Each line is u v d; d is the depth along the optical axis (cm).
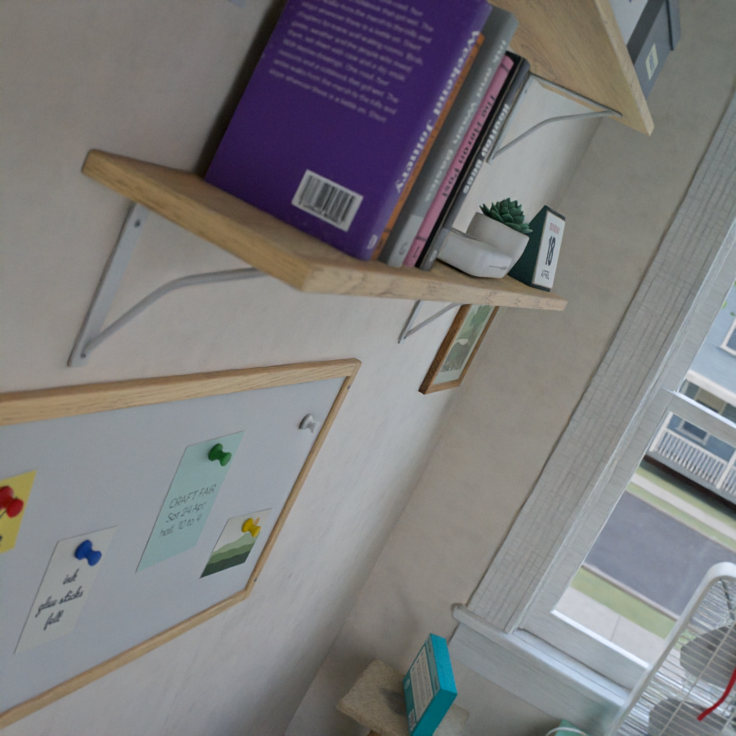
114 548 97.2
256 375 106.2
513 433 213.6
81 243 69.2
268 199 73.0
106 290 74.2
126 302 78.8
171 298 85.0
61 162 62.5
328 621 213.9
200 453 104.6
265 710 204.7
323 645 223.1
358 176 70.1
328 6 70.4
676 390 211.1
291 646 194.6
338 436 149.8
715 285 205.6
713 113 193.6
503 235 124.7
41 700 97.2
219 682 161.1
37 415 72.3
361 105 69.8
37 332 69.8
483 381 215.6
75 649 100.4
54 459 78.7
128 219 72.3
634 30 113.9
